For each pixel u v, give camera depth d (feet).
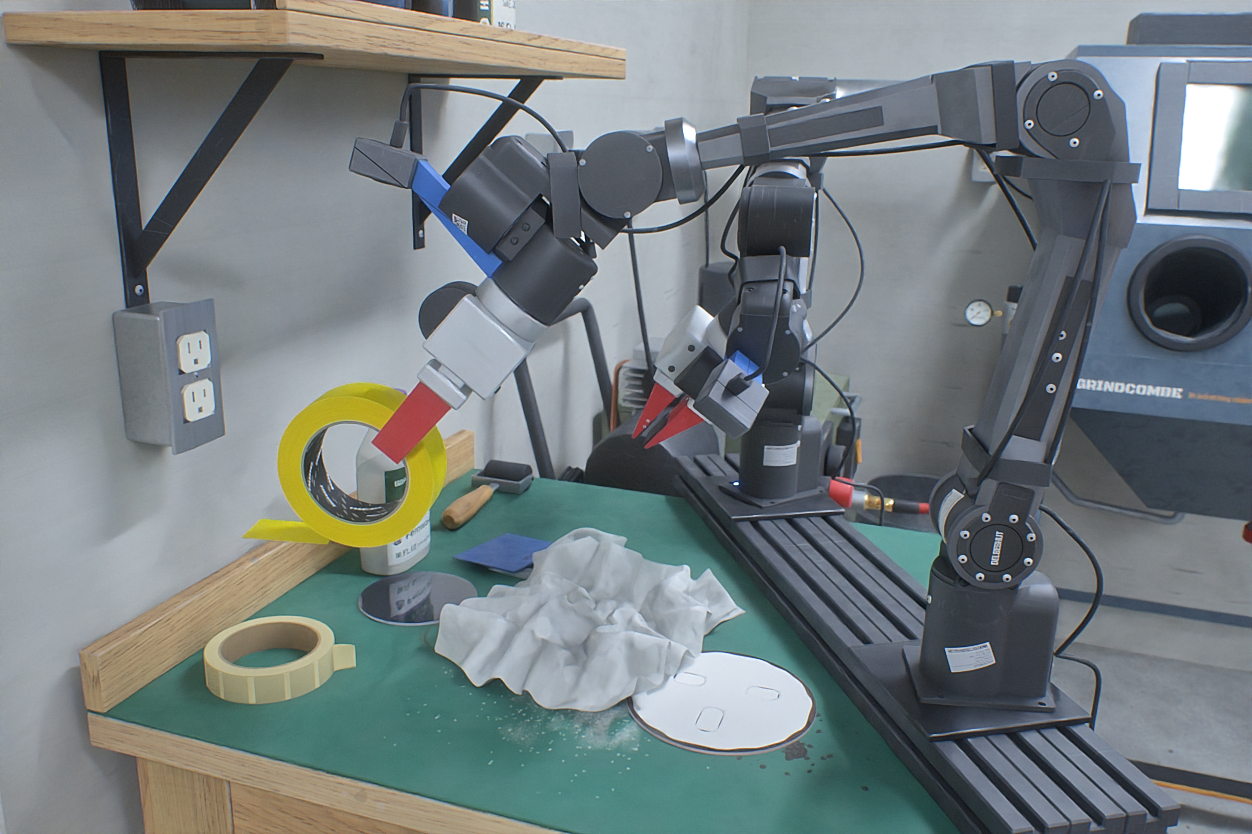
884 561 3.313
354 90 3.527
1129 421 6.520
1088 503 7.607
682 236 7.525
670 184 2.270
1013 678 2.491
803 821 2.296
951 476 2.566
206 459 3.043
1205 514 7.075
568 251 2.320
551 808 2.318
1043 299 2.256
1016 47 8.051
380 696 2.738
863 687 2.734
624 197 2.262
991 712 2.451
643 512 4.029
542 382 5.369
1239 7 7.523
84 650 2.603
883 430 9.147
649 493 4.229
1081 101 2.081
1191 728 7.822
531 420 4.739
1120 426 6.581
